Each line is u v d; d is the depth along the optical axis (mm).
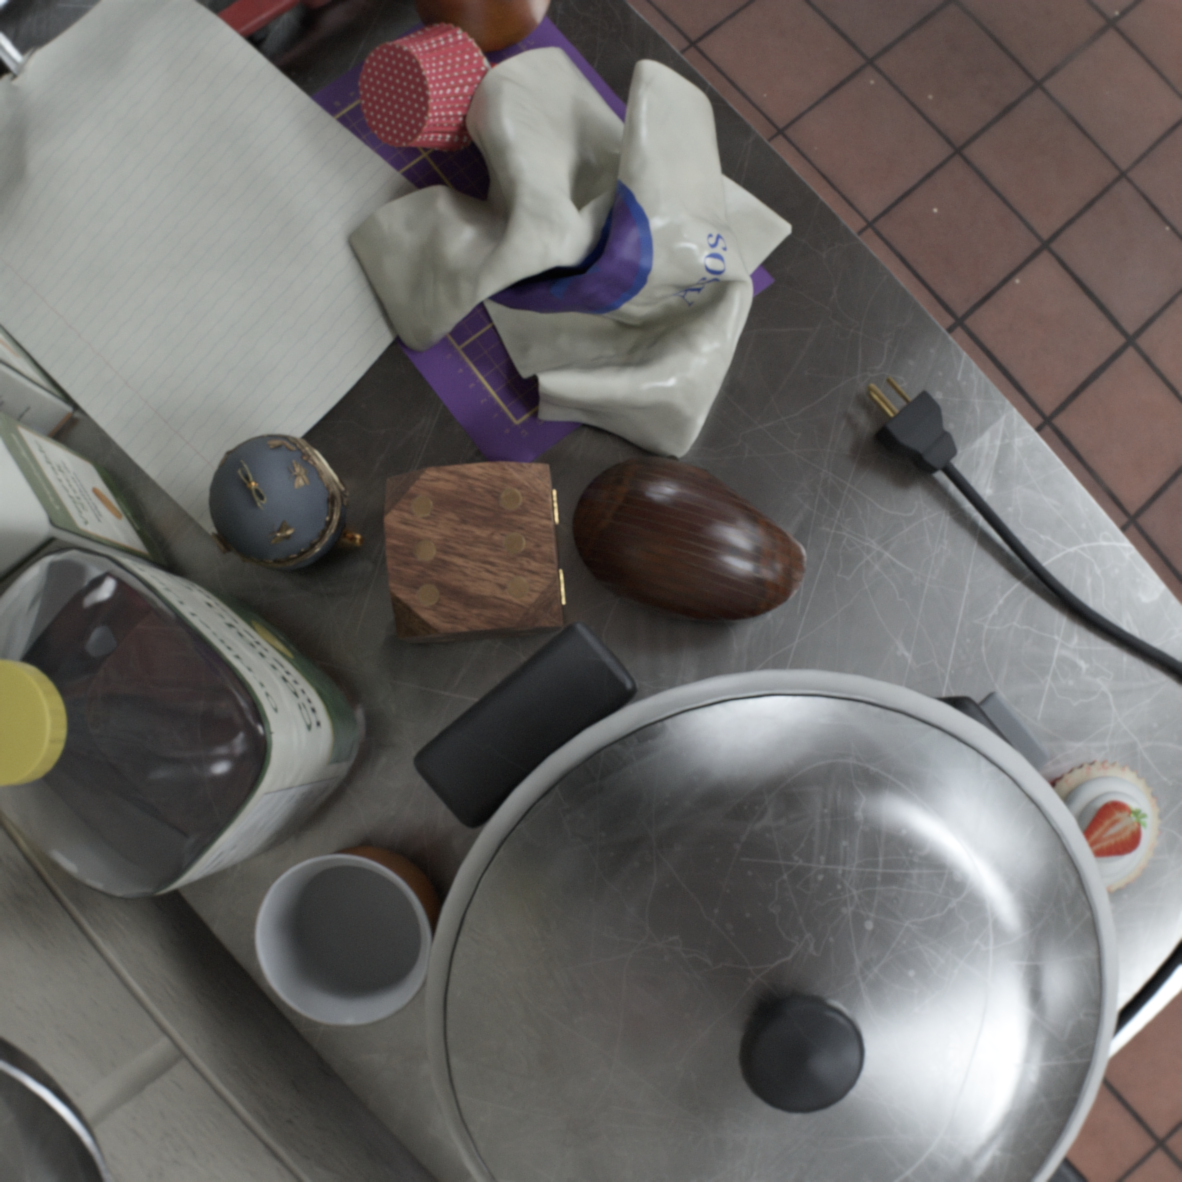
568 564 706
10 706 393
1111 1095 1505
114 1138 456
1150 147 1692
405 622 633
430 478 635
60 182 720
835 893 466
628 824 479
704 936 464
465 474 635
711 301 679
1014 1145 461
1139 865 641
